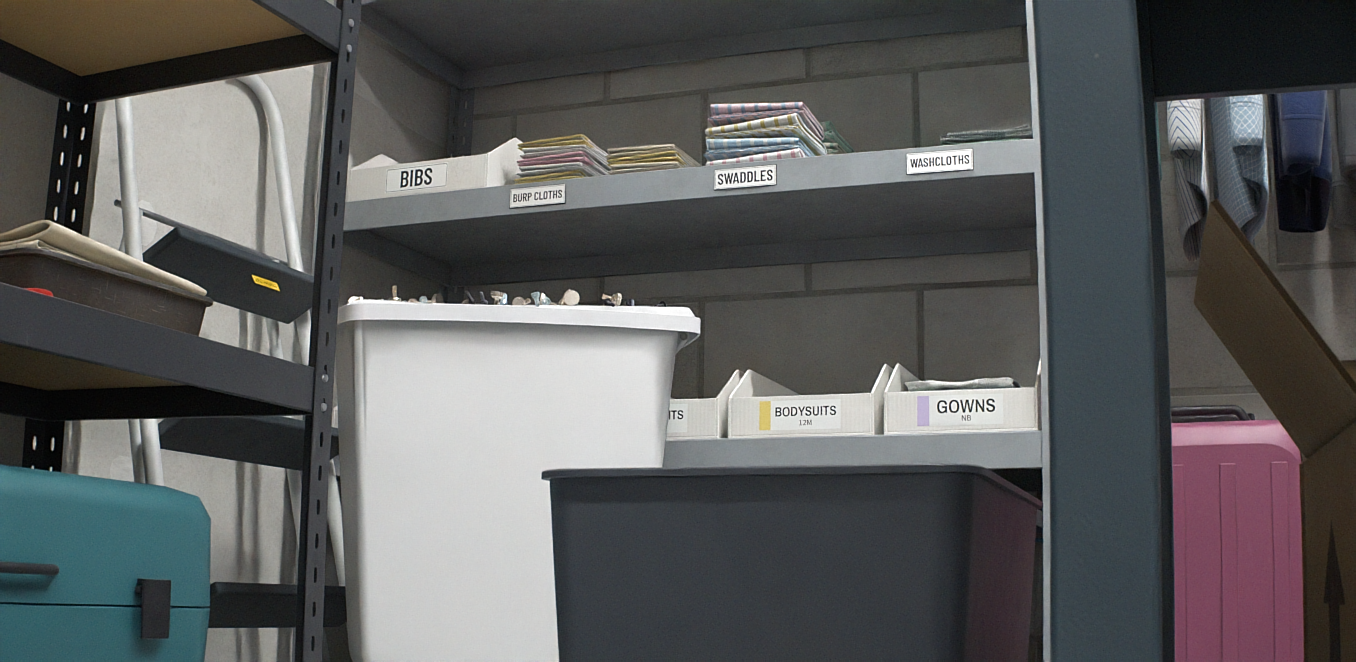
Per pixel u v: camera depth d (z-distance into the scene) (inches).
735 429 79.60
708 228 94.87
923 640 23.83
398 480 65.00
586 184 84.82
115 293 54.46
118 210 76.03
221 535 83.50
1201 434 69.67
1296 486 67.36
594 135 107.10
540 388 67.60
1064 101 17.92
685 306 102.09
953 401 75.33
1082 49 17.94
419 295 107.10
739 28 101.04
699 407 80.58
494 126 110.50
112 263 55.63
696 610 25.36
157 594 51.33
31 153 69.77
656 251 101.66
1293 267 87.13
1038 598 89.68
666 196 82.76
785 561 24.86
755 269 100.57
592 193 84.57
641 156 85.69
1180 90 36.42
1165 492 34.19
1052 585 17.04
